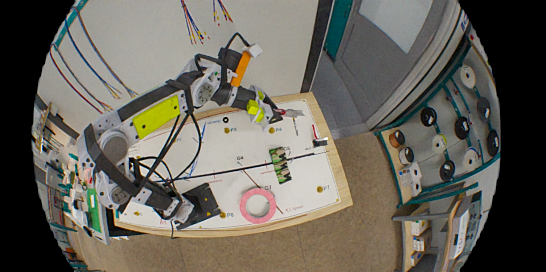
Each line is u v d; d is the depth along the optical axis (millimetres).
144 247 966
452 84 471
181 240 1074
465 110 361
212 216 446
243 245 1088
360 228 1086
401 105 1042
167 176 517
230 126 604
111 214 494
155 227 420
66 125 245
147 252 944
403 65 760
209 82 249
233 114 628
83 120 337
